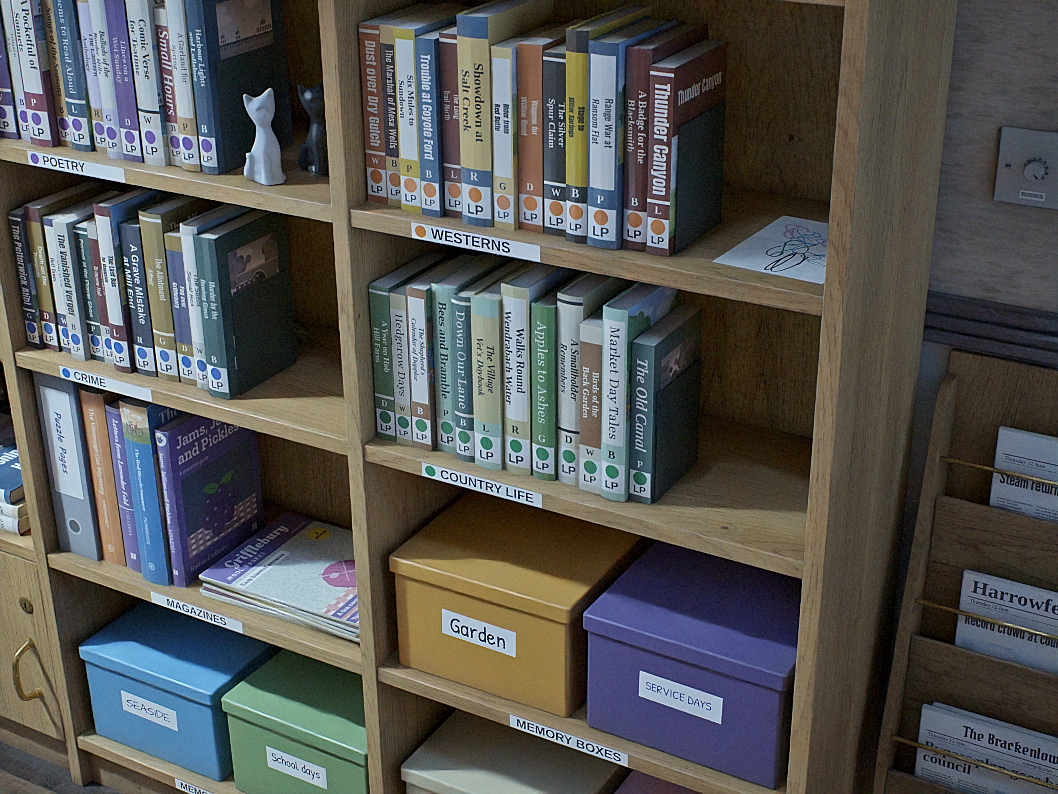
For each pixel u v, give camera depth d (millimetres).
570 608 1958
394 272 1963
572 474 1890
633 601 1968
